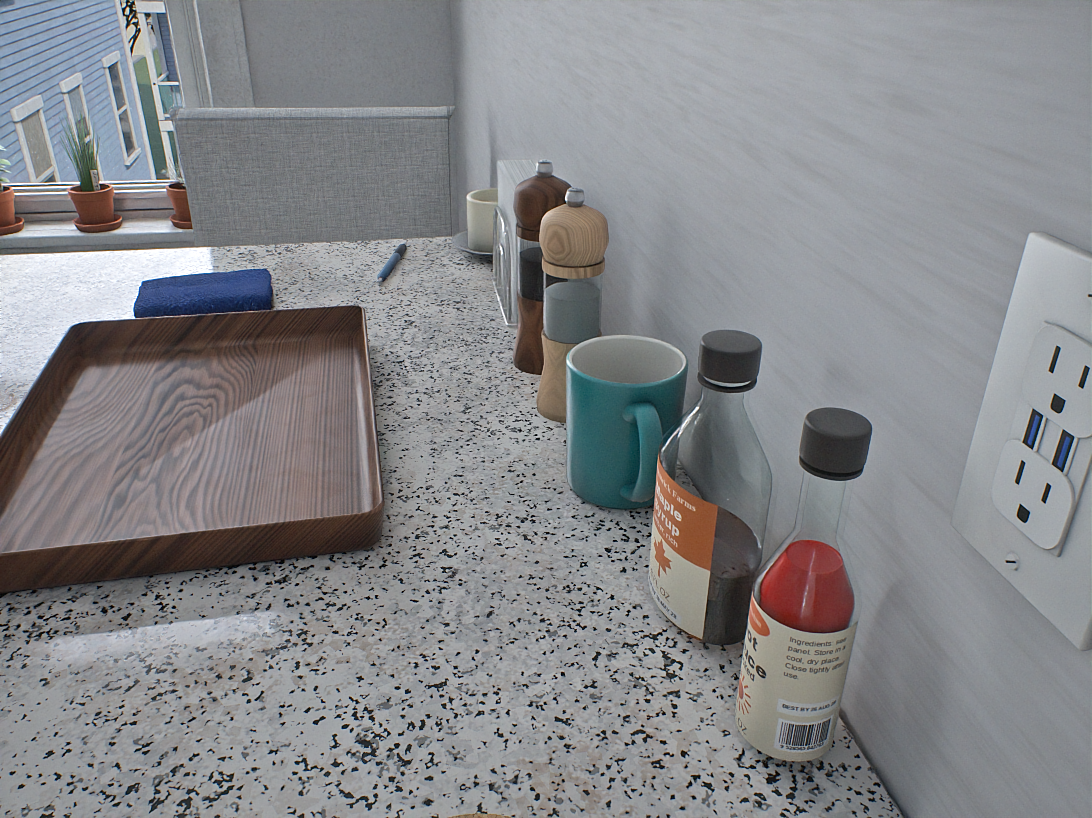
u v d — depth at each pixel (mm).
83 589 530
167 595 526
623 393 560
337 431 690
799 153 452
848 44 400
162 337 817
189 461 649
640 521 596
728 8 523
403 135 1522
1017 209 305
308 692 461
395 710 450
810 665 388
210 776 415
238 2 1880
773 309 495
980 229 324
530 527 588
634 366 633
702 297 601
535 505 611
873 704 425
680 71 608
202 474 634
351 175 1532
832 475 357
